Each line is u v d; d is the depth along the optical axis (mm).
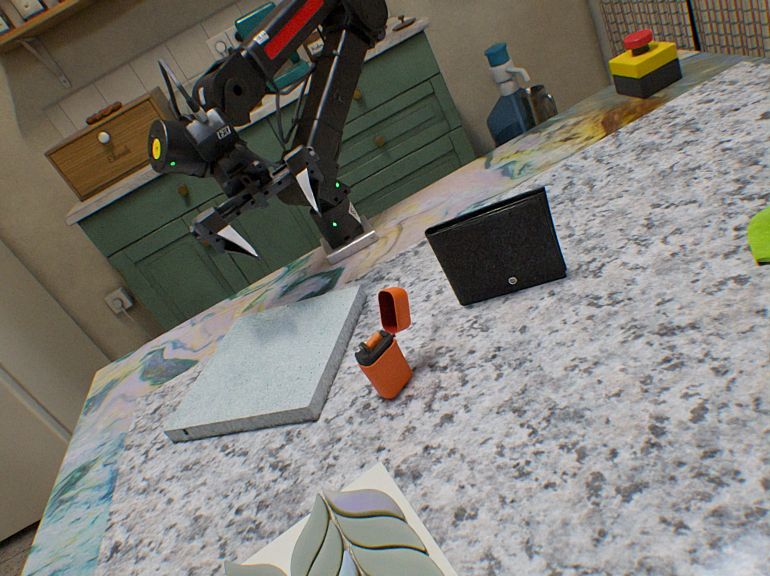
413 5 2294
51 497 681
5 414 1891
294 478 523
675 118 751
